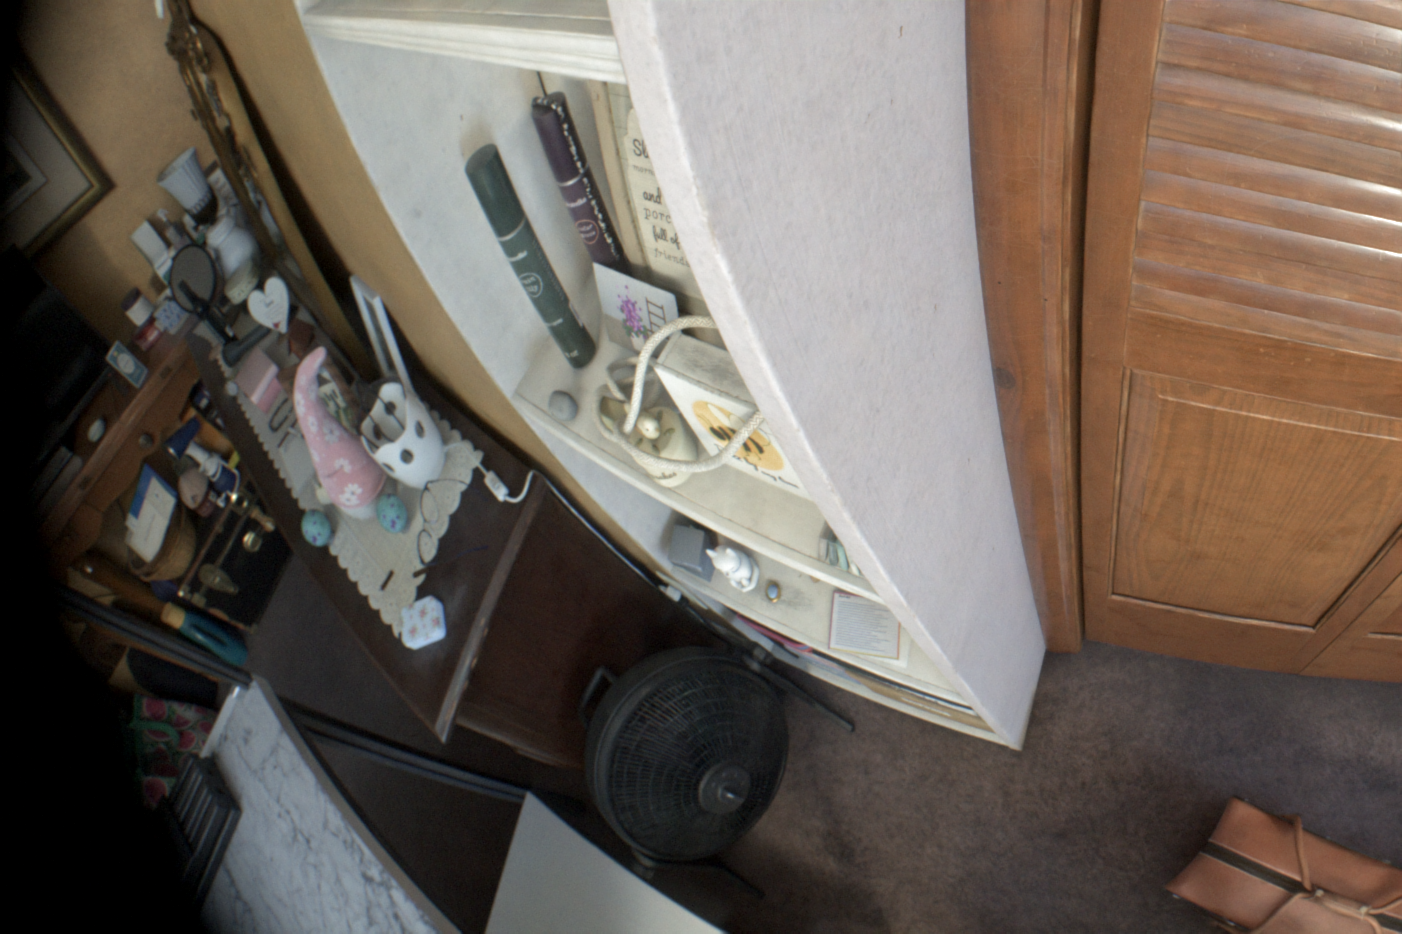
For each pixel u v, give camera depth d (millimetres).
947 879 917
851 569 513
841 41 295
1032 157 512
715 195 223
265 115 267
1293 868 868
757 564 897
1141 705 1312
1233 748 1267
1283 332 662
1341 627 1154
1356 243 582
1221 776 1215
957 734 1173
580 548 713
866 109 337
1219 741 1275
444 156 374
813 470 343
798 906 754
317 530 307
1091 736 1238
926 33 387
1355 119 515
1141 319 667
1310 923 791
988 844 1003
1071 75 476
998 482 777
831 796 979
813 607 879
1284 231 595
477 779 421
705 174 214
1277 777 1226
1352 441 760
